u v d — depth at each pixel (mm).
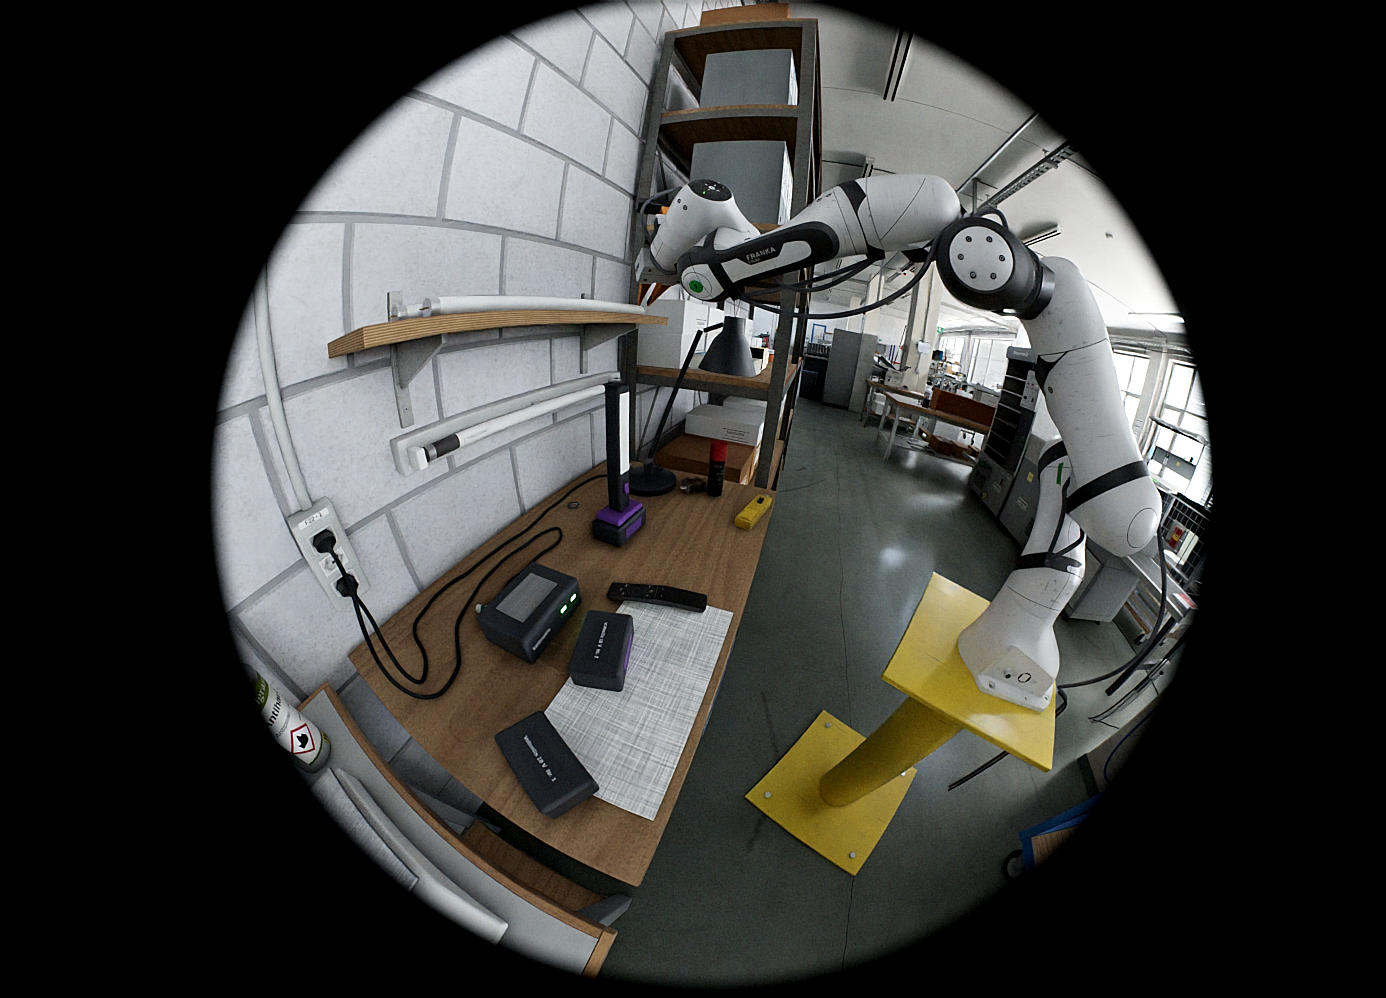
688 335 1015
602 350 908
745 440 1329
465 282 420
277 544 192
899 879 438
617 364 1019
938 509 2656
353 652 297
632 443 1116
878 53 912
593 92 413
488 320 332
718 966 265
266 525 176
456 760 239
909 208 252
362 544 341
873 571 1828
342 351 207
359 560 335
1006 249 180
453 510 533
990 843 440
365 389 308
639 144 670
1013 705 312
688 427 1380
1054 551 294
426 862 110
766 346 14923
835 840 594
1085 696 815
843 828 627
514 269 512
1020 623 327
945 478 3427
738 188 722
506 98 262
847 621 1471
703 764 853
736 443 1347
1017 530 2118
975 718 310
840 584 1715
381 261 255
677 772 295
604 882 461
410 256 297
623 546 669
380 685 277
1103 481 199
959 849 465
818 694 1115
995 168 1739
